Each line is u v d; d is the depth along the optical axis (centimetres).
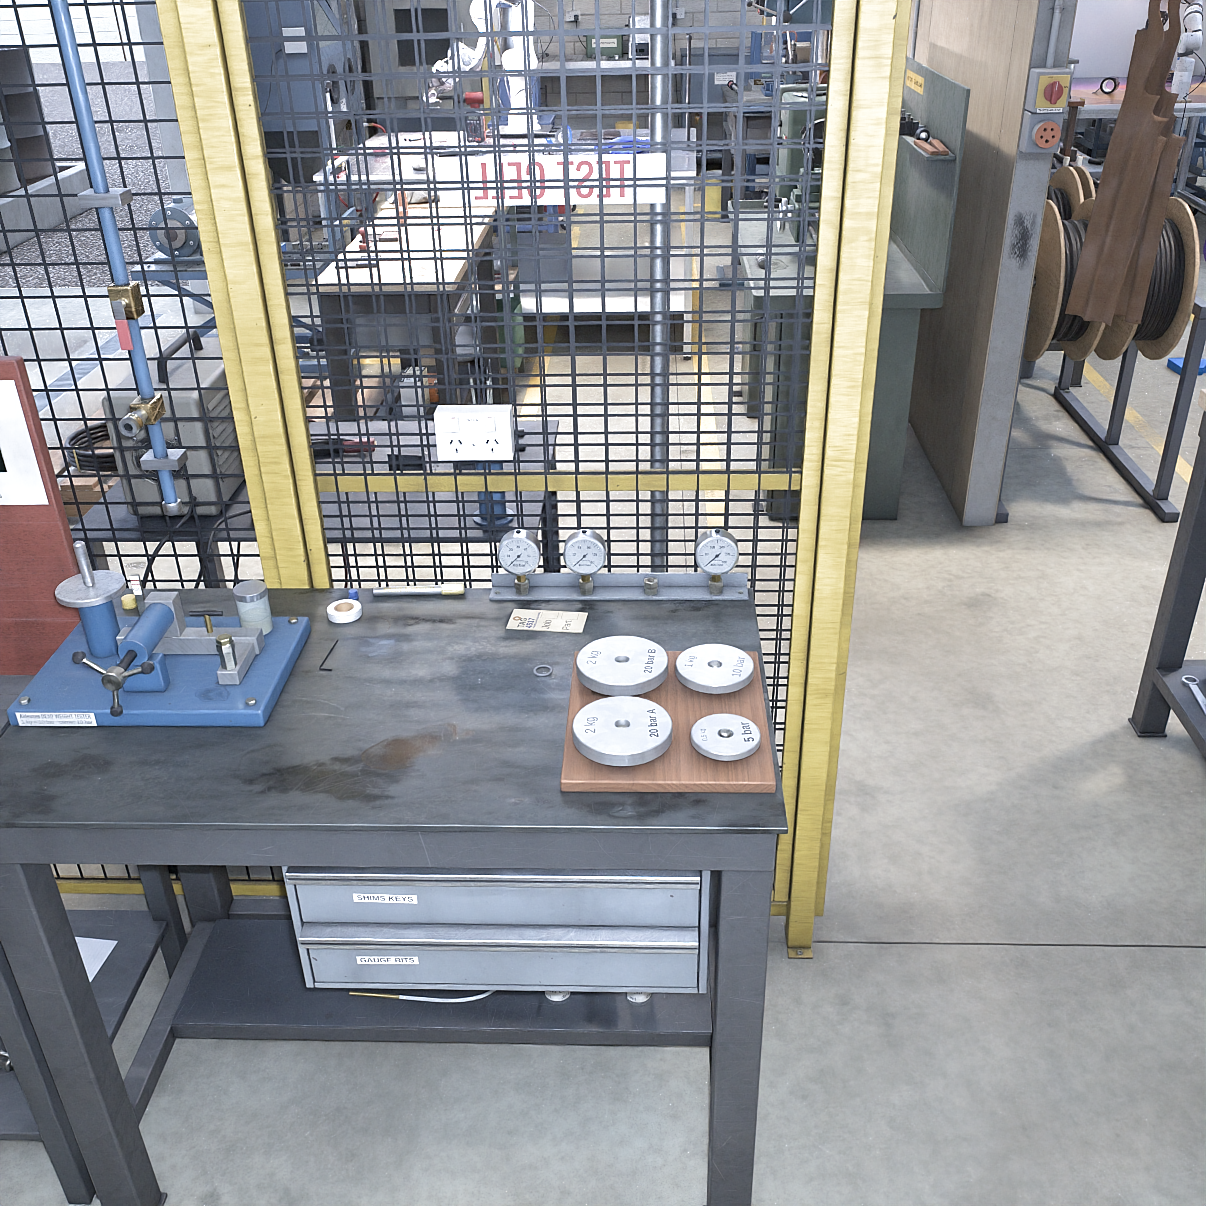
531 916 156.8
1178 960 237.3
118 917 231.0
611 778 148.4
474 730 161.1
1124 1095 210.5
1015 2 349.0
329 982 164.9
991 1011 227.4
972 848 267.3
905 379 389.3
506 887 154.4
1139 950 239.9
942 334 437.6
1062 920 247.5
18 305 688.1
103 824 146.2
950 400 425.7
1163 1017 225.2
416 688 170.4
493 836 146.2
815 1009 228.8
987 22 378.4
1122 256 351.3
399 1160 202.7
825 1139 204.3
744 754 148.7
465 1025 201.7
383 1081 216.7
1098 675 327.0
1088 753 296.6
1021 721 309.1
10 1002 172.7
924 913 250.2
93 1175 185.0
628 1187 197.3
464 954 160.8
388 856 148.5
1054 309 380.0
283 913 226.8
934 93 379.5
